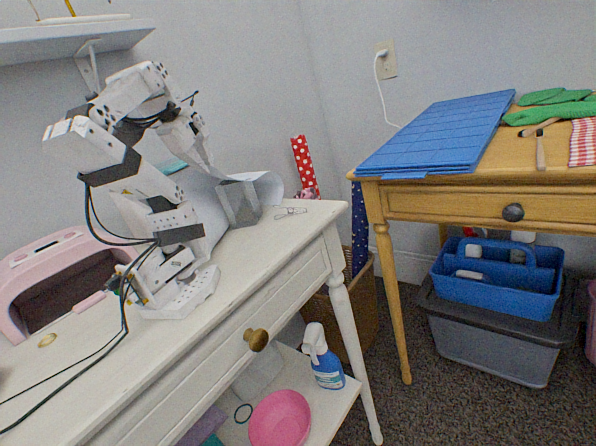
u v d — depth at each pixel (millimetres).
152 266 351
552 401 838
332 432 642
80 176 313
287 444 638
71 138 268
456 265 949
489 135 573
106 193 697
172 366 346
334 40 1079
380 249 758
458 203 568
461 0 813
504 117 646
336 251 571
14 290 400
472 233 923
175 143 431
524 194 494
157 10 738
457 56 881
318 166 1271
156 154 772
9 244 582
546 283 807
